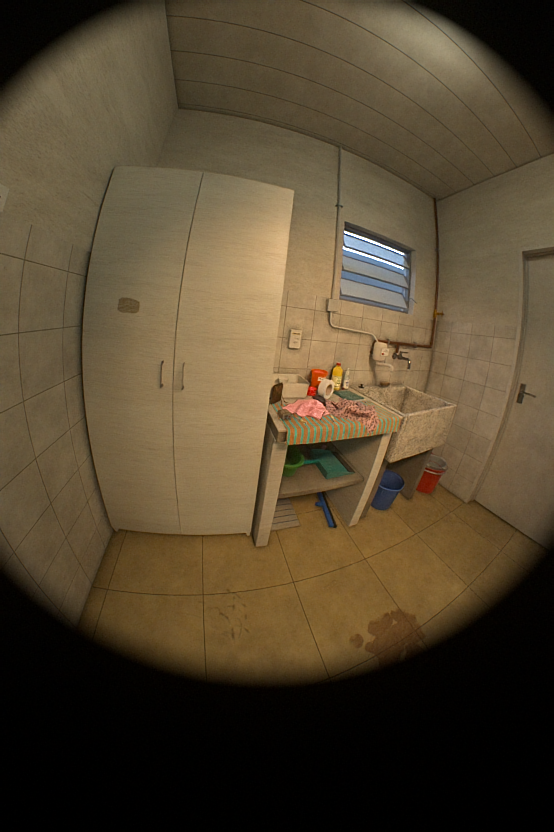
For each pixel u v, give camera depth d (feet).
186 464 2.607
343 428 2.708
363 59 1.864
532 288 2.915
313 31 1.549
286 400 3.566
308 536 3.082
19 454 1.046
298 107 3.232
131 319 2.314
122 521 2.390
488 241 3.778
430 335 5.475
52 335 1.628
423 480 4.088
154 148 3.019
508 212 3.110
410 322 5.194
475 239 4.152
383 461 3.382
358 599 1.716
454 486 3.795
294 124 3.754
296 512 3.736
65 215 1.505
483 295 4.021
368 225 4.636
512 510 2.308
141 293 2.320
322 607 1.654
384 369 5.074
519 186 2.678
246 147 3.778
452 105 2.092
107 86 1.227
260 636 1.239
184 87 2.720
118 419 2.339
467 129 2.429
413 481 3.903
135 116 2.010
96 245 2.110
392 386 4.983
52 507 1.268
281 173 4.020
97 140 1.535
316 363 4.556
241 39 1.770
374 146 3.936
